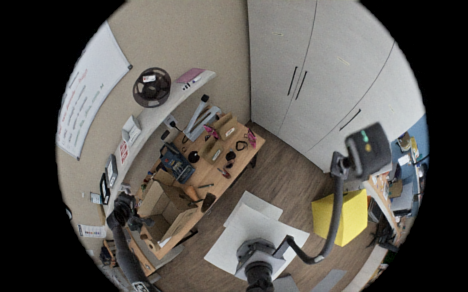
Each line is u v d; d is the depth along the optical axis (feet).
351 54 0.765
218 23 1.279
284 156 5.189
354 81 1.152
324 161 3.938
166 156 1.901
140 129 1.221
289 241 1.025
